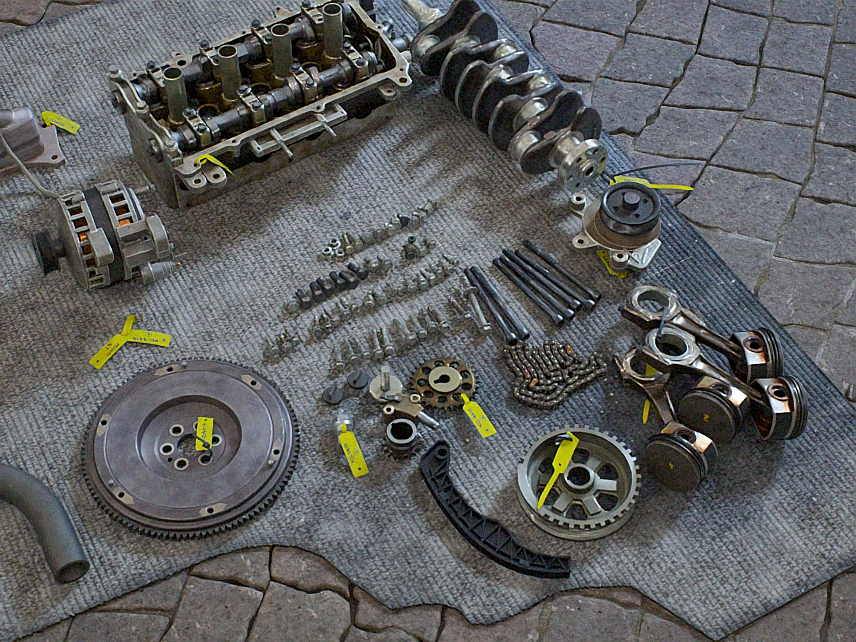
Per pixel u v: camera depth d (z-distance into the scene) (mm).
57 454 1673
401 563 1584
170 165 1817
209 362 1727
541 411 1716
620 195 1853
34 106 2051
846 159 2003
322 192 1946
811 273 1867
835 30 2185
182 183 1876
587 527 1582
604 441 1654
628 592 1570
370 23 2001
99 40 2145
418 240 1891
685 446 1598
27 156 1963
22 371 1749
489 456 1676
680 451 1594
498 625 1544
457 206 1930
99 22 2173
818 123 2051
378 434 1693
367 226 1906
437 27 2039
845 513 1628
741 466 1669
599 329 1798
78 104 2054
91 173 1966
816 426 1706
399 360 1764
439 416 1712
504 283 1844
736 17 2198
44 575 1571
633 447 1685
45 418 1705
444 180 1961
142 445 1664
